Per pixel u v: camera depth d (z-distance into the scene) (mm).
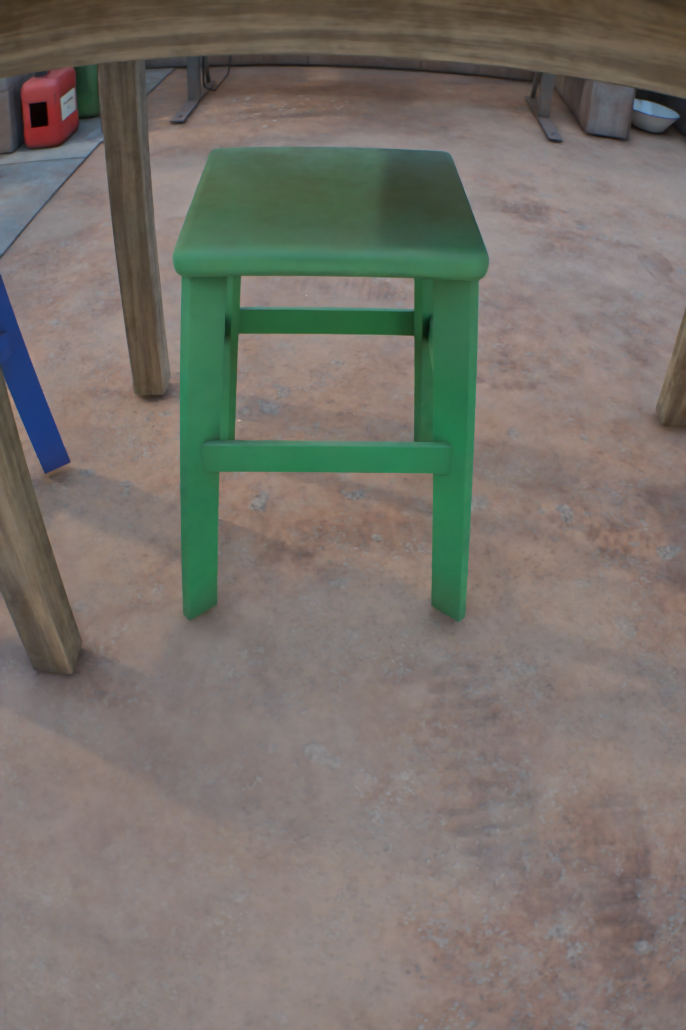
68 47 422
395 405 1230
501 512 1073
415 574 991
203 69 2305
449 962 653
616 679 885
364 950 661
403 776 796
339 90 2478
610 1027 591
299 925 677
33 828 726
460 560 866
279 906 690
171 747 808
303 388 1253
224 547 1012
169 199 1775
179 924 669
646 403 1264
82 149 2038
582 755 815
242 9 410
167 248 1590
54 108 1977
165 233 1641
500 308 1452
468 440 772
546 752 818
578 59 421
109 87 887
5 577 746
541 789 786
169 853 722
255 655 897
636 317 1461
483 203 1804
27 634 808
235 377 1021
